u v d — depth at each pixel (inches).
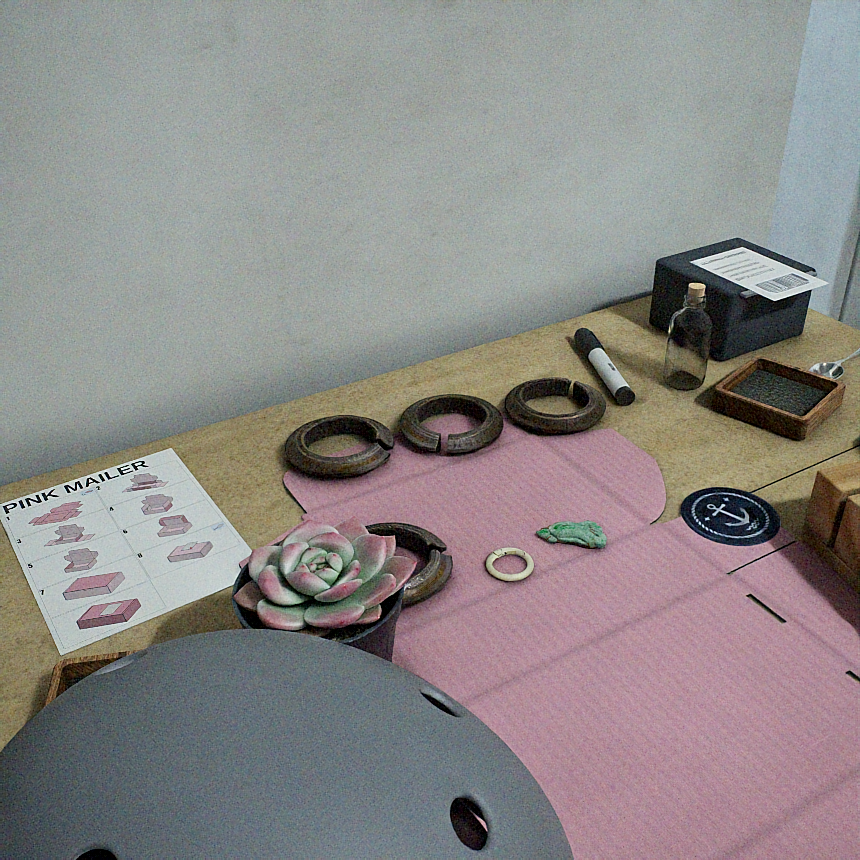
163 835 11.42
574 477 30.49
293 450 31.26
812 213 91.07
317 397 35.40
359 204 34.02
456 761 13.69
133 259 30.71
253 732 12.74
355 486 30.30
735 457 31.49
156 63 28.28
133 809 11.64
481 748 14.40
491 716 22.31
